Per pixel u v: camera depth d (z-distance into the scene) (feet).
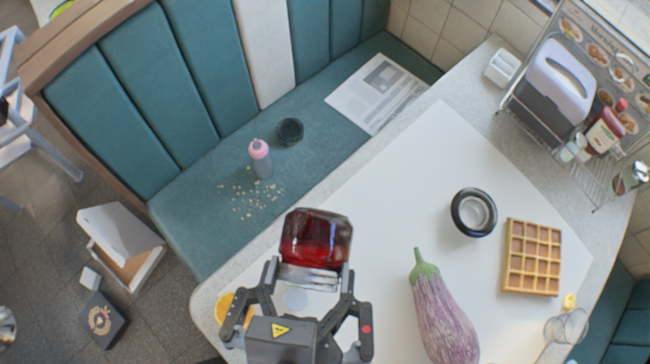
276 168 3.406
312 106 3.704
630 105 1.977
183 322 4.159
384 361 1.867
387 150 2.419
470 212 2.247
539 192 2.320
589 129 2.077
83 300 4.143
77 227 4.592
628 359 2.210
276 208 3.244
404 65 3.984
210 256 3.045
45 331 3.841
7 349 3.631
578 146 2.069
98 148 2.303
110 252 3.742
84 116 2.015
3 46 3.203
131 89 2.217
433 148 2.437
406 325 1.955
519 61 2.666
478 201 2.194
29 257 4.306
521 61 2.881
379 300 2.016
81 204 4.749
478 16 3.123
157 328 4.097
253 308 1.885
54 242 4.460
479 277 2.072
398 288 2.046
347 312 1.033
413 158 2.400
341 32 3.604
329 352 0.888
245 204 3.252
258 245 2.145
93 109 2.045
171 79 2.443
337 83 3.838
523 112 2.341
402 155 2.407
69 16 1.696
